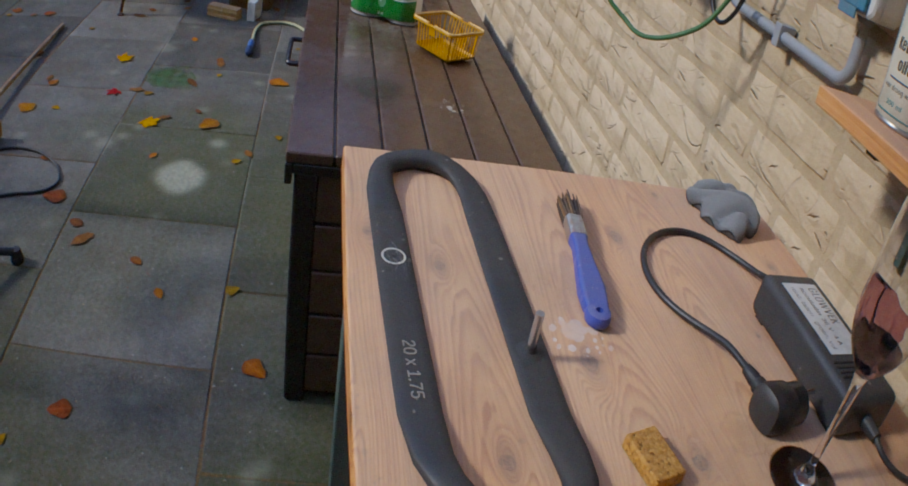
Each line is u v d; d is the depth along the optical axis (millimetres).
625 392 534
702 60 1068
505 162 1451
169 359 1619
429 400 480
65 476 1256
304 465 1473
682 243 750
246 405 1570
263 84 3030
